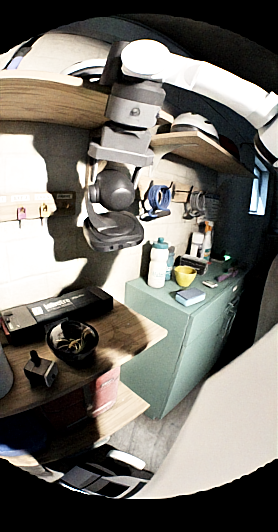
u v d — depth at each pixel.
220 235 1.584
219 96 0.229
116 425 0.627
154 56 0.171
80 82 0.265
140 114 0.262
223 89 0.213
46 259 0.616
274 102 0.197
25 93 0.253
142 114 0.263
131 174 0.766
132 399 0.773
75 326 0.441
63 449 0.459
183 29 0.465
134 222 0.448
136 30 0.464
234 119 1.315
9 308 0.554
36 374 0.337
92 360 0.458
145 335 0.575
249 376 0.070
